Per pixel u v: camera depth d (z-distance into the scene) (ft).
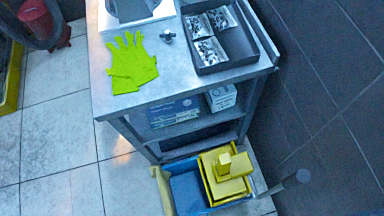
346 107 1.711
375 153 1.509
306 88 2.217
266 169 4.286
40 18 5.545
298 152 2.768
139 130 3.479
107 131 5.364
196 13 2.828
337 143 1.941
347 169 1.879
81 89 5.955
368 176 1.629
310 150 2.459
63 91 5.976
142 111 3.618
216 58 2.424
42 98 5.935
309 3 1.787
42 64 6.475
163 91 2.380
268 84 3.120
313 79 2.057
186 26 2.741
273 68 2.458
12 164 5.152
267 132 3.691
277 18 2.367
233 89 3.184
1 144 5.414
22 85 6.197
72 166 5.040
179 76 2.447
